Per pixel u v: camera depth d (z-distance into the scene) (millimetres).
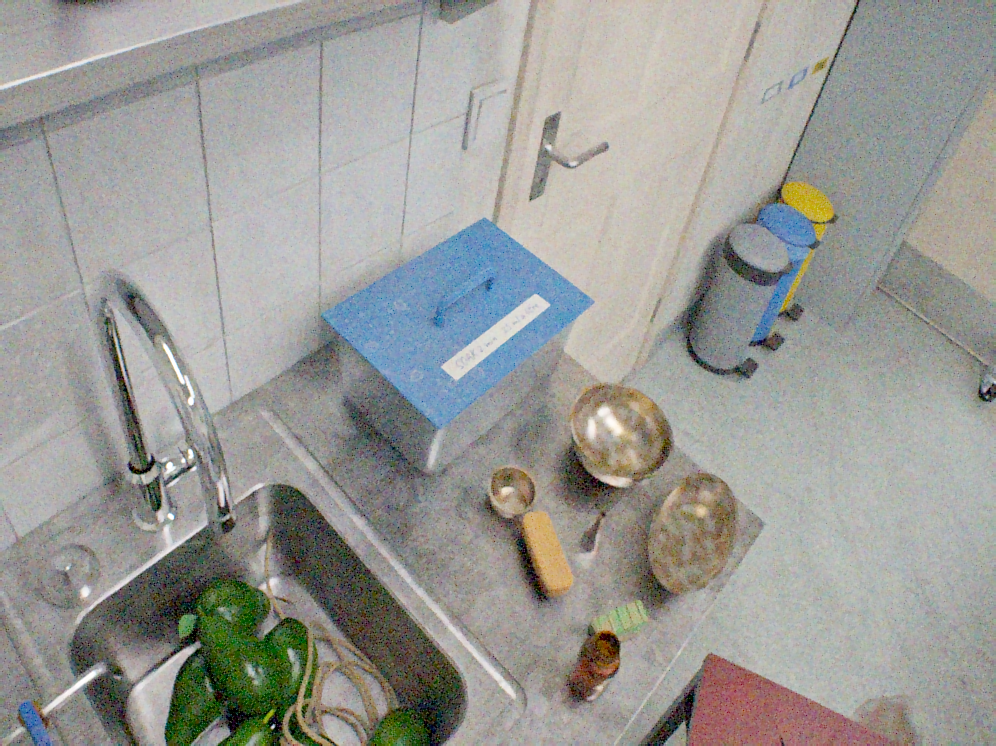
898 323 2908
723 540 900
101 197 627
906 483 2317
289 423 918
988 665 1908
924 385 2673
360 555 816
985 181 2562
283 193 806
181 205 704
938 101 2188
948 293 2830
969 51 2066
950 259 2772
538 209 1318
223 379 890
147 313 503
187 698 780
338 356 1005
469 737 705
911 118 2270
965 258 2727
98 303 567
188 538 793
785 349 2654
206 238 752
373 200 935
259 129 730
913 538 2168
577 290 989
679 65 1472
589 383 1054
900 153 2342
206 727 792
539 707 739
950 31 2080
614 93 1313
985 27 2009
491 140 1082
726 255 2282
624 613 790
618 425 995
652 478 916
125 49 379
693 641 1827
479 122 1003
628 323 2144
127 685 820
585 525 895
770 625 1891
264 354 928
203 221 737
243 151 729
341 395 962
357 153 864
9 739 533
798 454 2317
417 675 826
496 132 1050
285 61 708
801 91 2279
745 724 1222
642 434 983
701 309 2466
